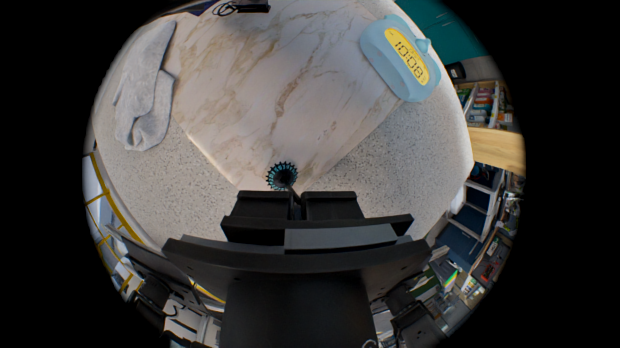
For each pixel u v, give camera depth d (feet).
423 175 0.690
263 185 0.576
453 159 0.713
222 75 0.451
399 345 0.335
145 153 0.464
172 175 0.514
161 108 0.427
